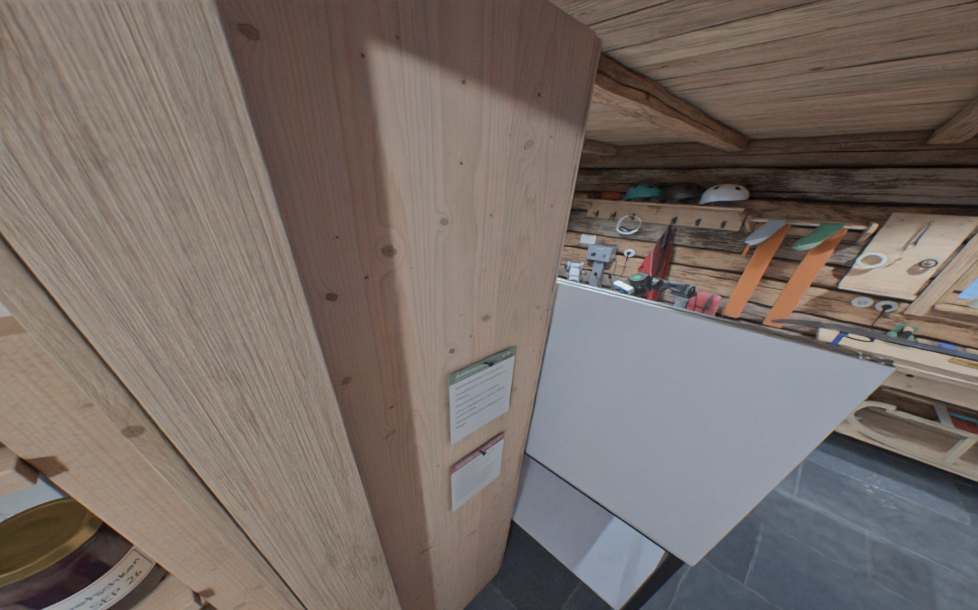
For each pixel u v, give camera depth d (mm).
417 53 264
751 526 1531
